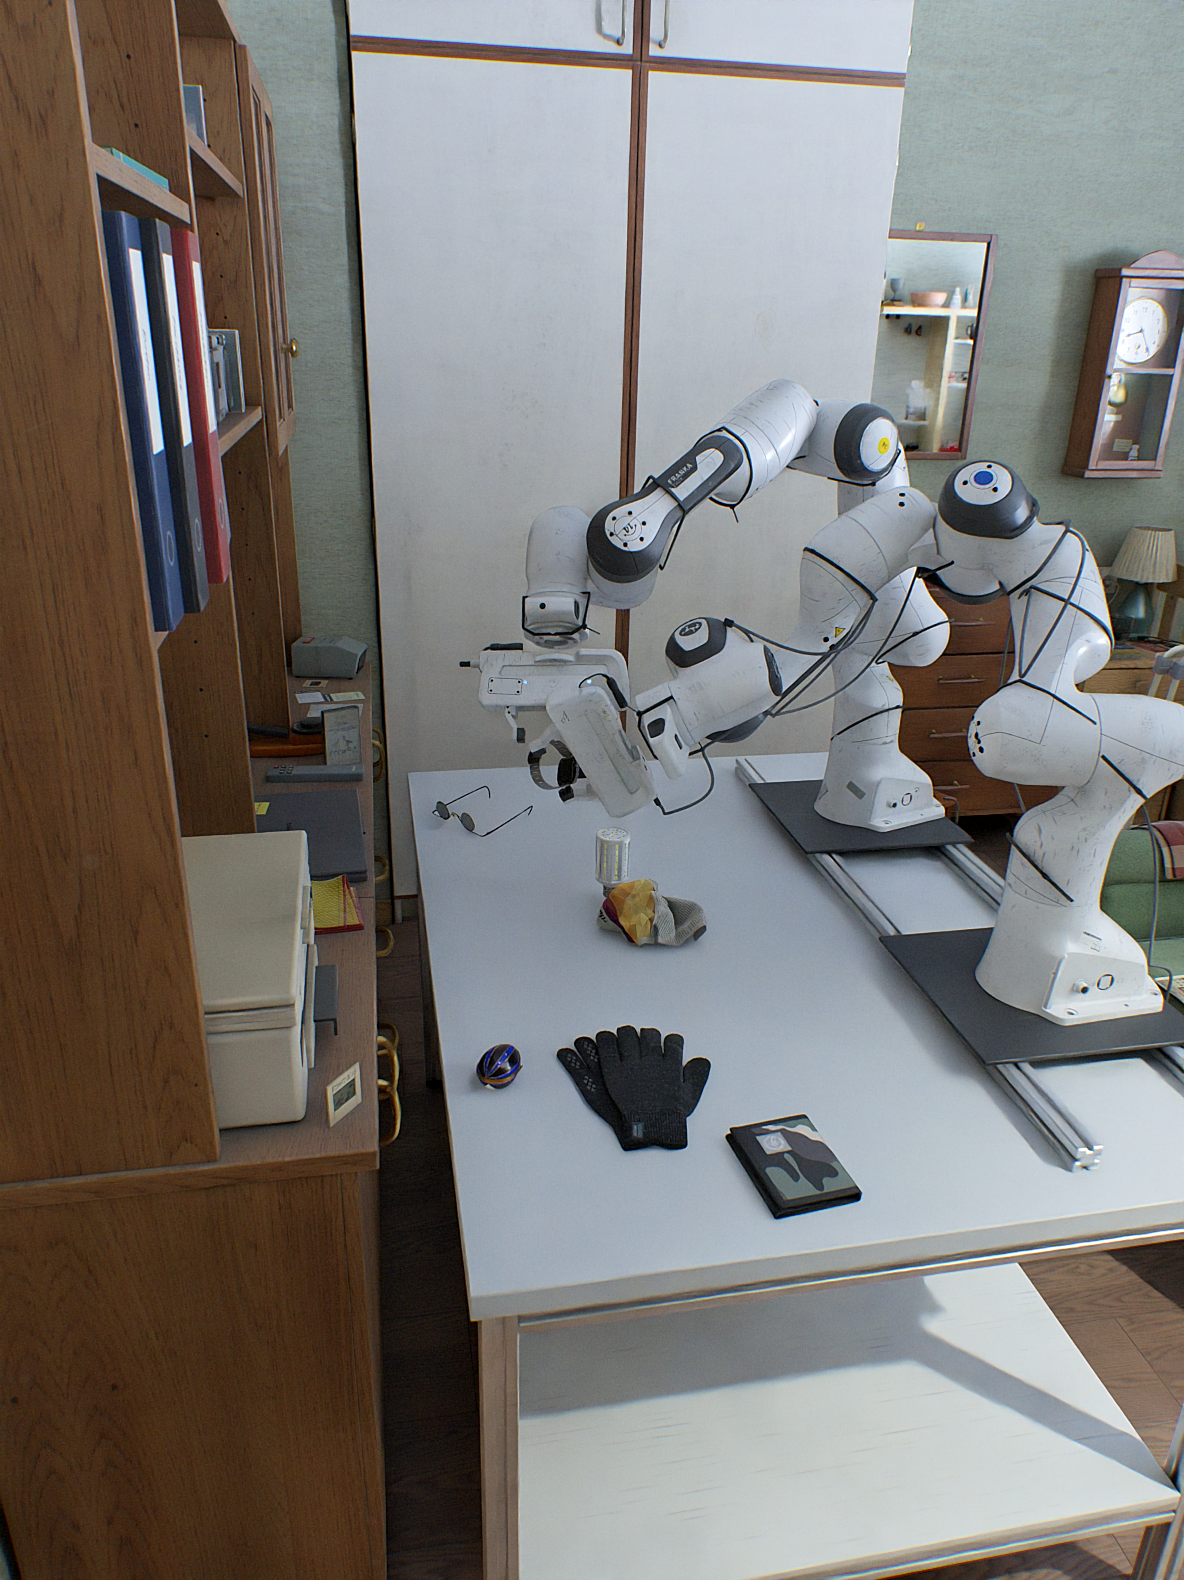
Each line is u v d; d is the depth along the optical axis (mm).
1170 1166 1199
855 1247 1087
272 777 2037
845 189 2570
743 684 1388
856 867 1849
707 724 1412
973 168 3173
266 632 2149
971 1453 1412
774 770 2247
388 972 2853
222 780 1532
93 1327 1174
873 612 1770
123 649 922
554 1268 1050
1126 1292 1952
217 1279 1180
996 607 3211
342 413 2572
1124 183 3265
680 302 2597
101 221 822
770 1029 1416
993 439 3483
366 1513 1353
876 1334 1576
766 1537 1308
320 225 2423
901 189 3159
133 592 907
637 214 2509
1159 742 1279
